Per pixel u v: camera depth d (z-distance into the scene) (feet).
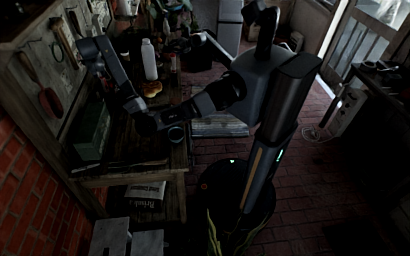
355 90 6.617
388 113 7.100
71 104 3.669
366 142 6.892
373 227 5.793
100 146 3.569
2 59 2.097
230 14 9.909
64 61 3.531
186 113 2.982
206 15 15.899
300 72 2.577
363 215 6.031
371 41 7.954
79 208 3.987
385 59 6.998
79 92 3.925
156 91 4.738
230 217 5.010
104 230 3.994
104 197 5.235
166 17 6.367
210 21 15.128
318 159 7.149
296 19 12.114
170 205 5.249
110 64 3.194
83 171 3.413
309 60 2.782
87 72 4.370
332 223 5.849
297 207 6.122
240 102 3.139
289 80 2.561
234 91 2.891
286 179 6.732
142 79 5.173
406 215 5.254
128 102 3.218
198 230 5.611
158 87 4.768
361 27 8.343
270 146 3.277
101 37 3.181
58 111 3.124
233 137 7.823
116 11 7.324
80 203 4.030
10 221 2.410
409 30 6.237
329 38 9.802
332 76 10.000
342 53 9.315
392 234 5.703
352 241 5.530
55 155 3.054
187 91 9.620
